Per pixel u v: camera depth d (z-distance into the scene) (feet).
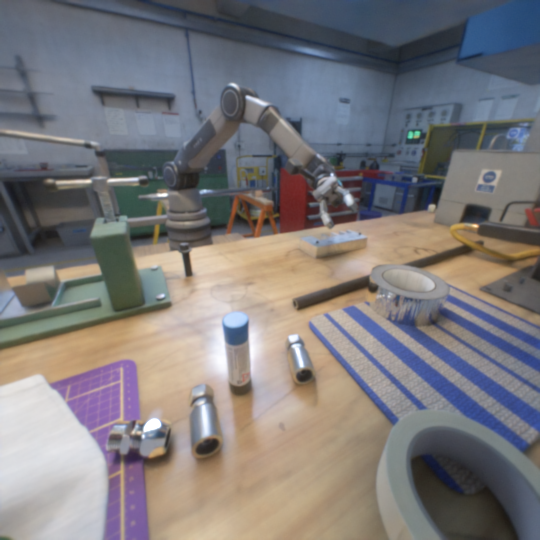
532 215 1.668
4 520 0.524
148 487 0.646
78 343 1.107
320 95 14.127
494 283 1.626
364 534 0.574
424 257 1.887
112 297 1.217
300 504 0.620
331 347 1.089
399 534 0.519
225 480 0.662
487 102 12.324
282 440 0.754
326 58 13.381
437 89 14.132
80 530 0.551
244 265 1.853
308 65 13.173
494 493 0.629
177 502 0.620
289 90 13.201
